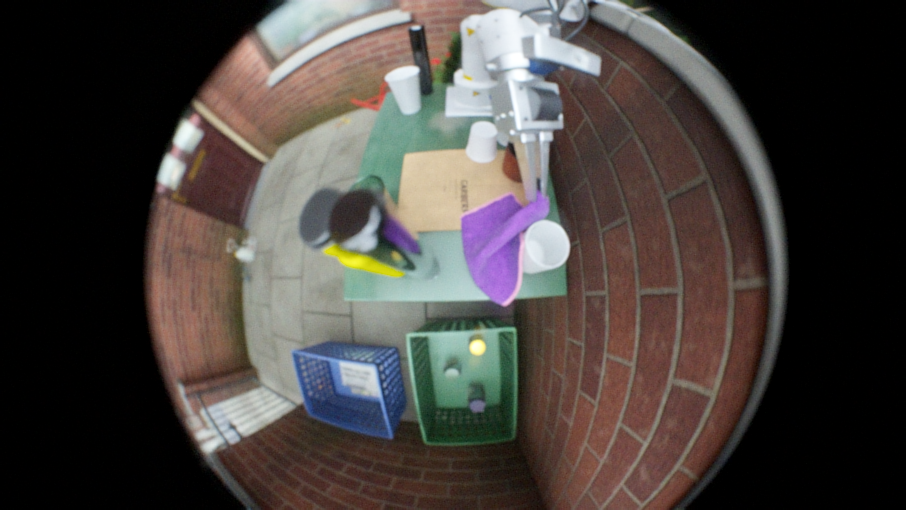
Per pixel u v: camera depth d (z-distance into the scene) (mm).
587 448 213
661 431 79
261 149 862
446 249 364
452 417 848
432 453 583
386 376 682
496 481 402
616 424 170
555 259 299
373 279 356
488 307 925
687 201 93
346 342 892
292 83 486
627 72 86
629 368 186
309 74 506
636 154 154
